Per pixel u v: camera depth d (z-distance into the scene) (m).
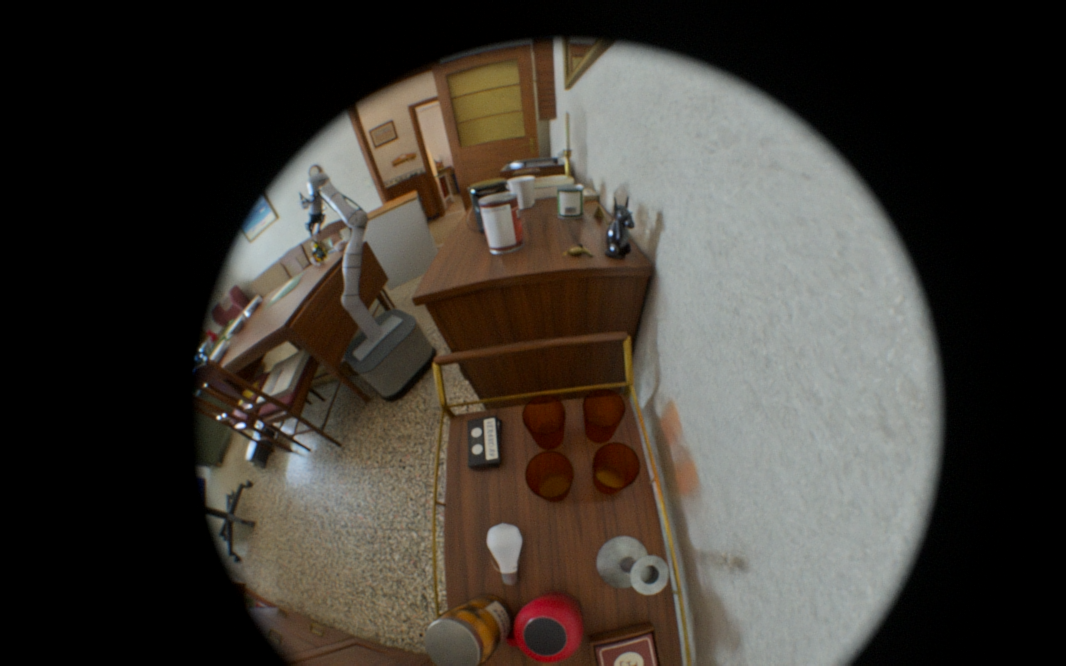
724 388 0.268
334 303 0.880
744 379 0.228
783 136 0.074
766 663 0.144
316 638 0.440
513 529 0.354
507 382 0.648
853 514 0.099
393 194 2.446
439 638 0.190
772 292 0.162
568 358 0.596
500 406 0.749
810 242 0.105
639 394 0.607
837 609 0.090
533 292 0.418
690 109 0.141
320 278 0.775
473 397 1.270
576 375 0.662
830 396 0.123
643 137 0.262
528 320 0.475
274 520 0.862
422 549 0.891
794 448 0.165
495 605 0.289
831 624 0.089
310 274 0.874
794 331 0.149
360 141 1.007
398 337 1.124
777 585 0.167
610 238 0.358
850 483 0.105
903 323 0.056
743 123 0.098
